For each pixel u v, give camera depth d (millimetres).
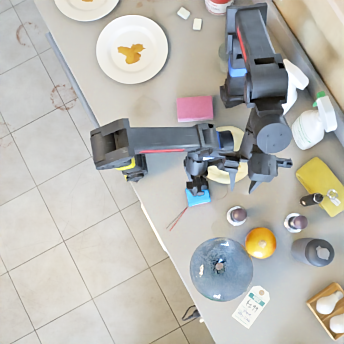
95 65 1373
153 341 2124
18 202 2254
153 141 932
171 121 1336
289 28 1266
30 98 2332
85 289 2175
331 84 1215
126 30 1377
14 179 2272
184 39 1371
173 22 1381
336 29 1048
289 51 1308
